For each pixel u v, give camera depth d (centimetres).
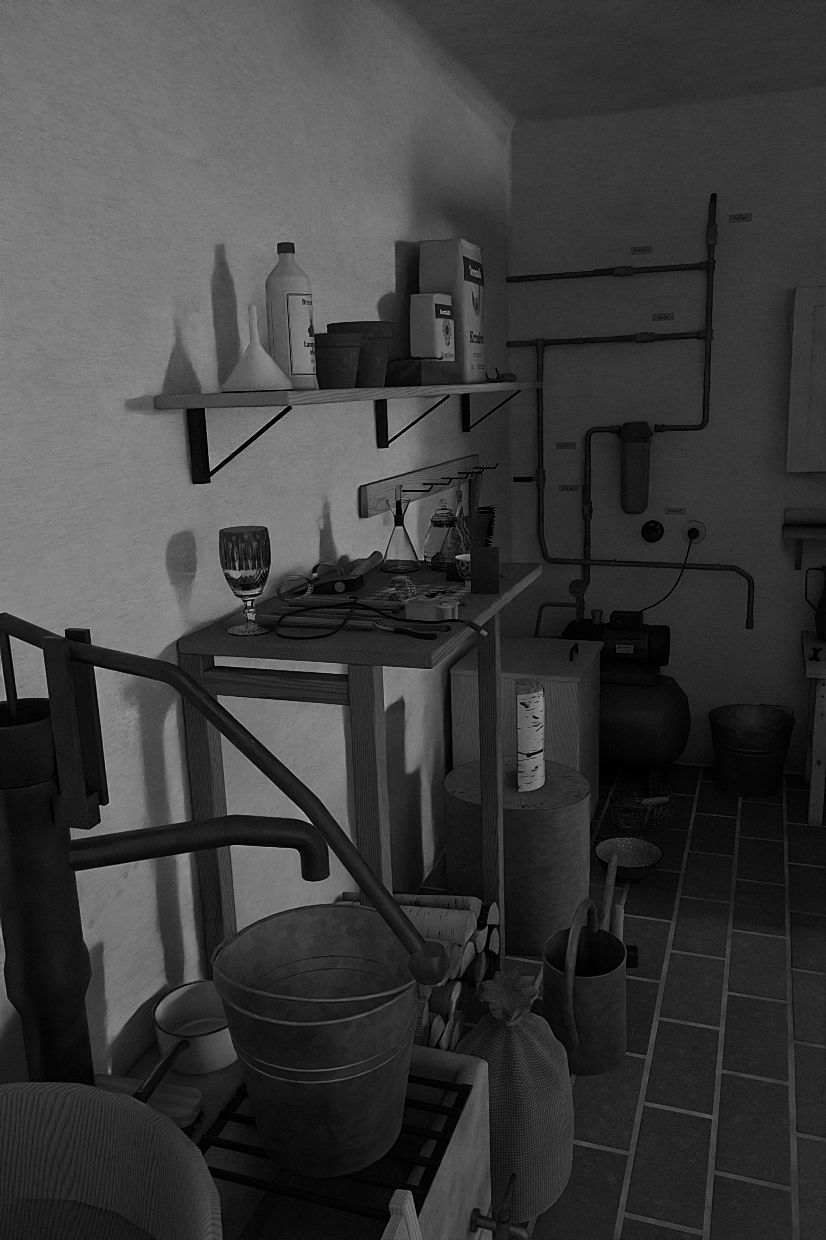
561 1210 183.2
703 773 381.1
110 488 152.0
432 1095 162.5
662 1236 177.0
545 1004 222.2
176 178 165.0
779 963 257.2
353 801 249.6
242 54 183.2
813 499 353.4
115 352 151.7
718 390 355.5
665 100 333.7
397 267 262.2
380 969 153.1
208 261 175.3
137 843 126.5
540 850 256.3
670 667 383.9
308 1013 155.5
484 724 237.4
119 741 156.9
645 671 359.1
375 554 233.0
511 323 373.6
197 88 169.7
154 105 158.4
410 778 290.1
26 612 135.8
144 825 164.3
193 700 109.8
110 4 147.1
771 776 354.7
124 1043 161.8
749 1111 206.1
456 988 215.5
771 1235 176.5
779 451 353.5
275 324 177.9
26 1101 107.1
